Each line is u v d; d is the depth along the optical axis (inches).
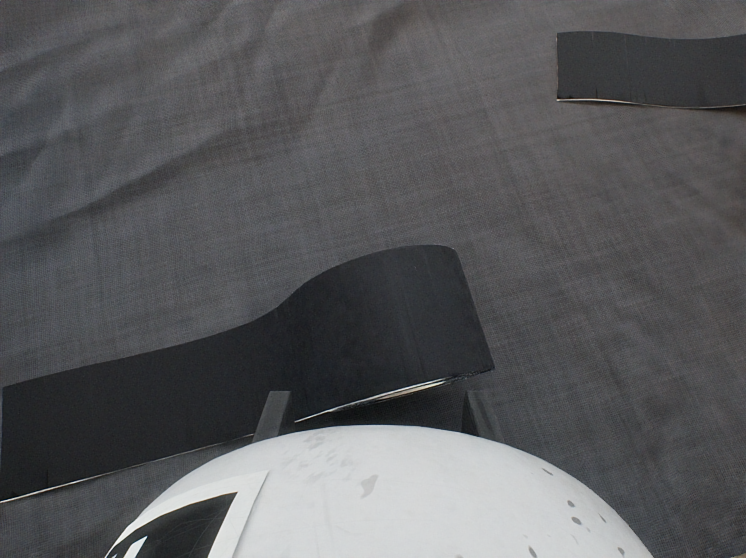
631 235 6.13
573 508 2.07
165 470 5.18
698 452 5.30
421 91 6.82
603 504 2.31
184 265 5.94
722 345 5.69
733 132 6.64
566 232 6.14
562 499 2.10
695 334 5.73
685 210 6.25
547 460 5.26
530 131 6.62
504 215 6.21
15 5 7.22
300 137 6.55
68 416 5.27
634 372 5.57
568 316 5.78
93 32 7.08
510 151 6.52
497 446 2.38
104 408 5.32
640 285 5.92
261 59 6.97
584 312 5.80
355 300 4.16
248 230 6.10
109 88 6.77
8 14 7.17
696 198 6.31
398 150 6.50
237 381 5.29
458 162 6.45
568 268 5.98
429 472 2.03
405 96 6.79
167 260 5.96
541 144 6.56
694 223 6.19
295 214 6.18
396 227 6.13
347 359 4.12
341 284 4.25
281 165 6.41
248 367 5.28
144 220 6.13
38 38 7.03
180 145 6.49
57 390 5.35
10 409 5.33
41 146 6.46
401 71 6.93
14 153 6.42
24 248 5.99
